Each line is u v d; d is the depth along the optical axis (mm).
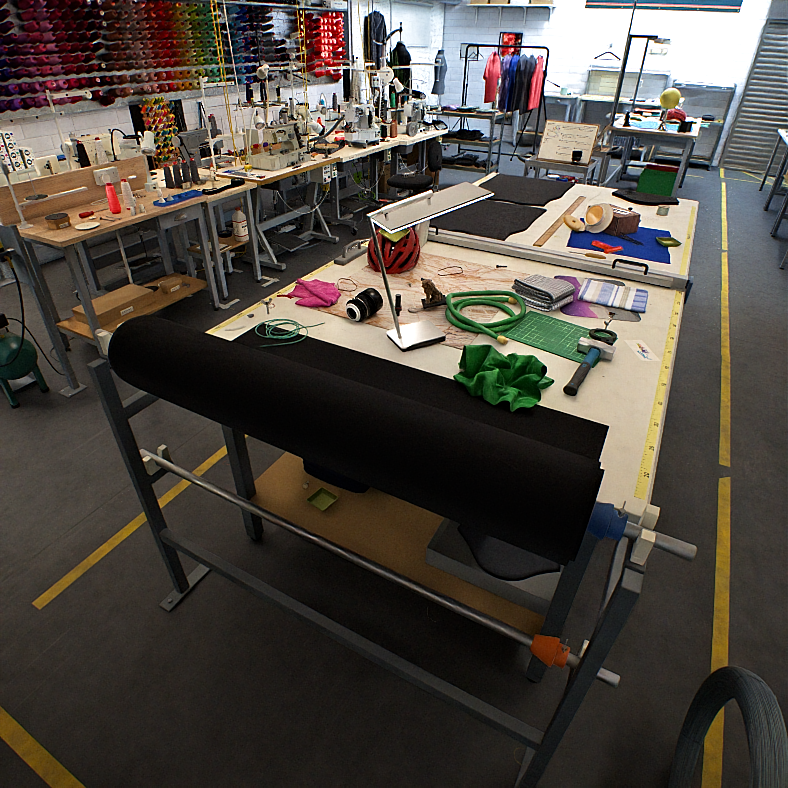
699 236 5242
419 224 2137
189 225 5285
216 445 2475
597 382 1380
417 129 5425
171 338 1132
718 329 3537
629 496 1038
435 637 1698
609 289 1849
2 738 1409
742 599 1813
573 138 4148
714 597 1820
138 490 1503
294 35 6031
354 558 1254
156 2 4426
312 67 6437
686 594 1832
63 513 2107
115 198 2850
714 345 3348
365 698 1535
